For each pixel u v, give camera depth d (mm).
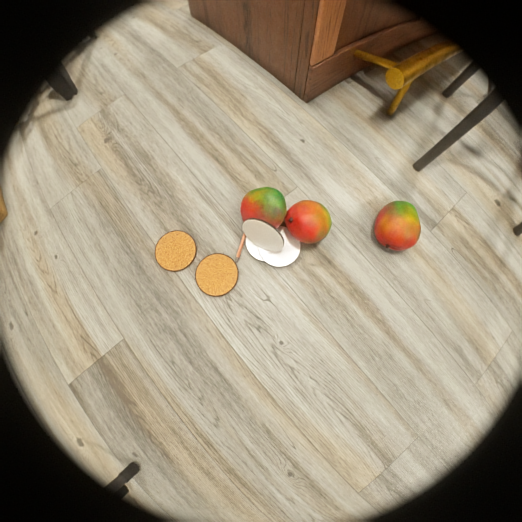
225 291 551
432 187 626
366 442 483
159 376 513
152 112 677
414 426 489
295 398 506
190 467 468
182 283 562
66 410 488
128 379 510
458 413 493
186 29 773
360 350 530
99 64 738
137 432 483
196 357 524
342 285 563
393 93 703
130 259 574
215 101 686
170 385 509
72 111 686
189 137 655
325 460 475
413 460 470
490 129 684
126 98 693
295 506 449
